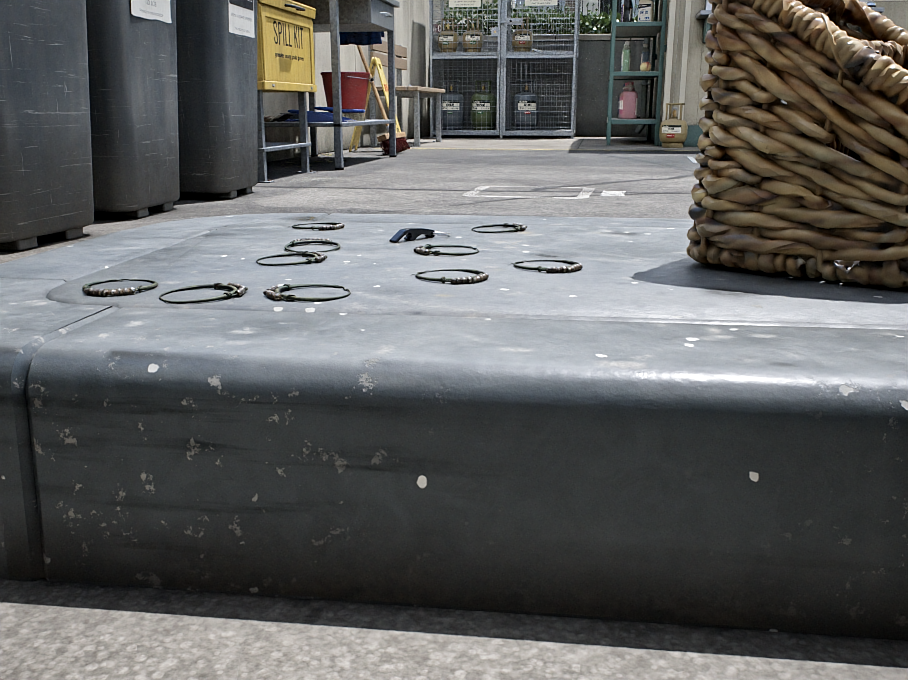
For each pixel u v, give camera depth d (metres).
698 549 0.493
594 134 8.938
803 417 0.470
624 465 0.488
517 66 8.886
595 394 0.483
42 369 0.523
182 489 0.525
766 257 0.735
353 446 0.506
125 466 0.527
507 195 2.967
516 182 3.482
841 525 0.480
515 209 2.560
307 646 0.484
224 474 0.520
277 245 0.914
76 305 0.638
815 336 0.554
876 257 0.680
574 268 0.764
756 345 0.533
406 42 7.912
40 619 0.510
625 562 0.500
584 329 0.571
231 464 0.518
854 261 0.728
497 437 0.493
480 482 0.501
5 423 0.528
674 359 0.503
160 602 0.527
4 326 0.576
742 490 0.483
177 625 0.504
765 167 0.719
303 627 0.502
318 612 0.517
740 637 0.493
